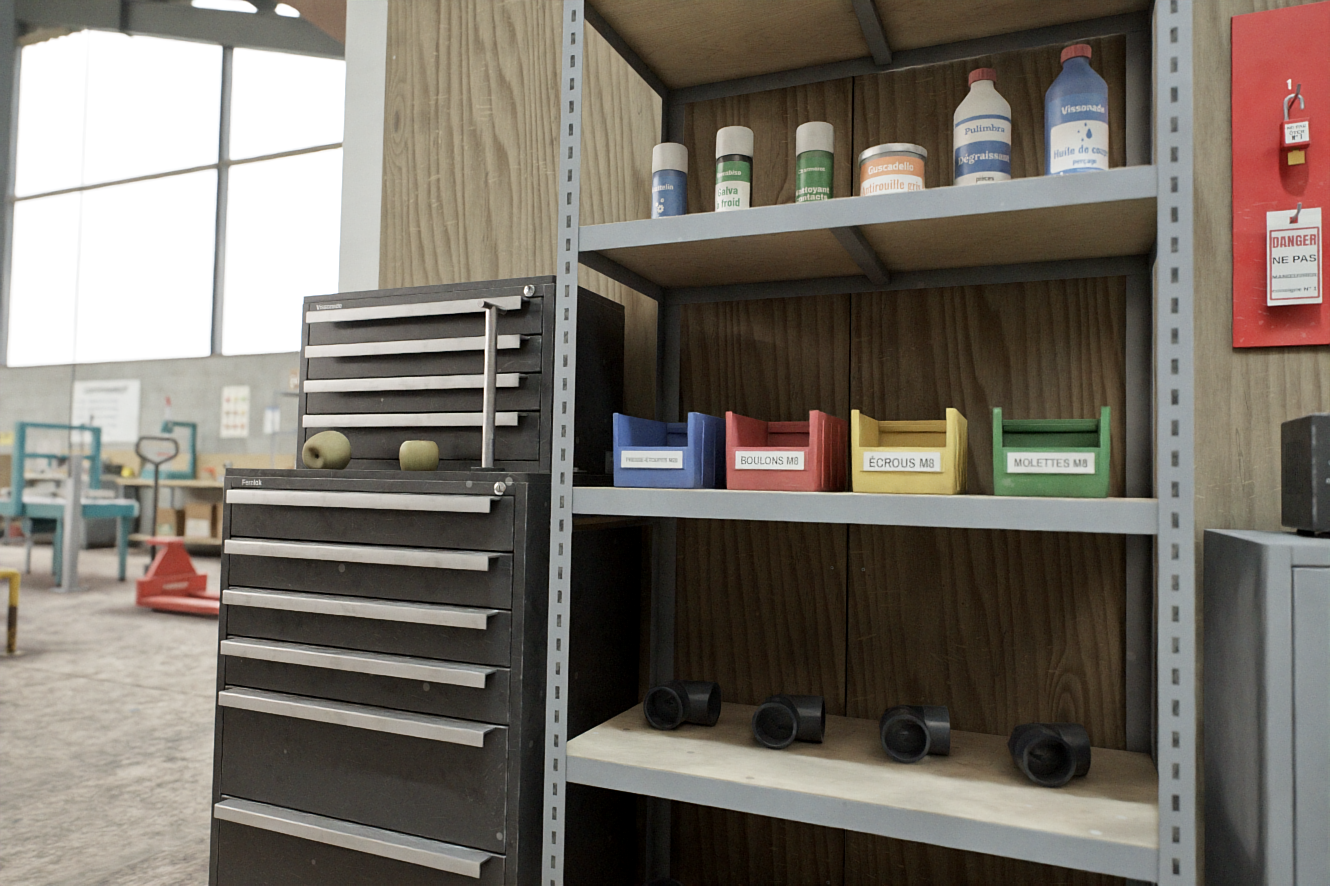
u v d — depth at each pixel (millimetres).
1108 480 1203
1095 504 1131
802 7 1544
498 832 1440
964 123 1398
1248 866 1144
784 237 1457
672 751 1439
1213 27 1511
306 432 1822
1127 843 1102
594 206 1968
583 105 1990
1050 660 1568
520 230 2041
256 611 1667
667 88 1870
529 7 2058
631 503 1386
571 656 1587
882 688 1679
